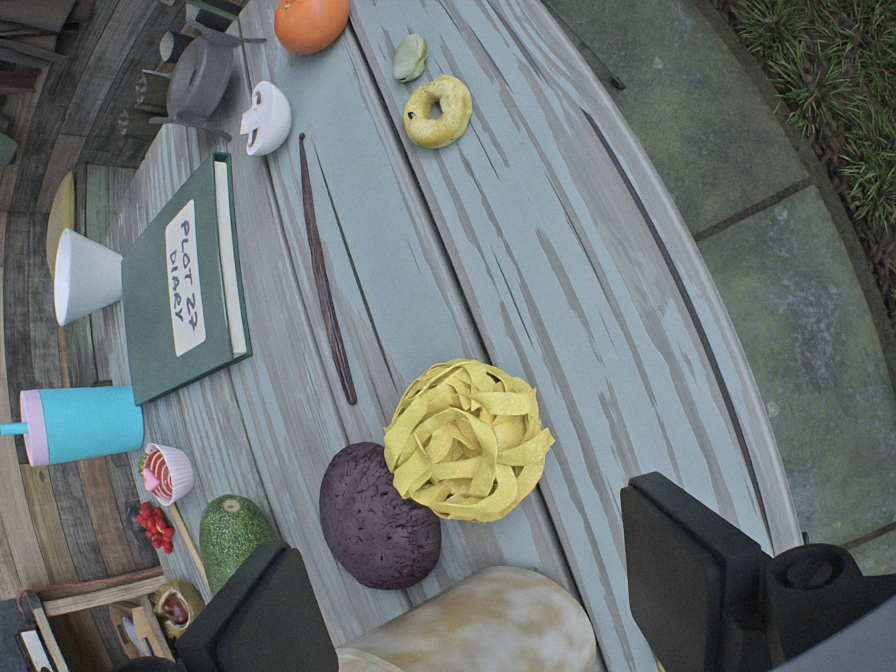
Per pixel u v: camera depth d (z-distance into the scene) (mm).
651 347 181
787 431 708
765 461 154
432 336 239
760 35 675
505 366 217
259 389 325
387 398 257
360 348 267
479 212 222
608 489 191
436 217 236
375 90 261
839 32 577
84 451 409
